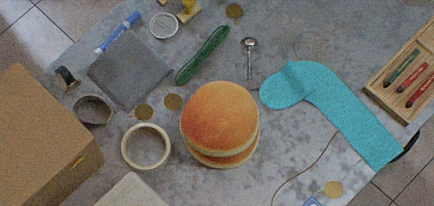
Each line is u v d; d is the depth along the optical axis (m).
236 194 1.113
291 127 1.147
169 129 1.147
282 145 1.138
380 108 1.157
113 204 1.007
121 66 1.173
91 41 1.195
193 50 1.189
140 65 1.171
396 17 1.207
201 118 1.054
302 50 1.189
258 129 1.121
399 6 1.213
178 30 1.201
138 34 1.199
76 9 2.138
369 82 1.151
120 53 1.172
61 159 0.995
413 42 1.185
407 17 1.207
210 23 1.205
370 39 1.195
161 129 1.122
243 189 1.116
